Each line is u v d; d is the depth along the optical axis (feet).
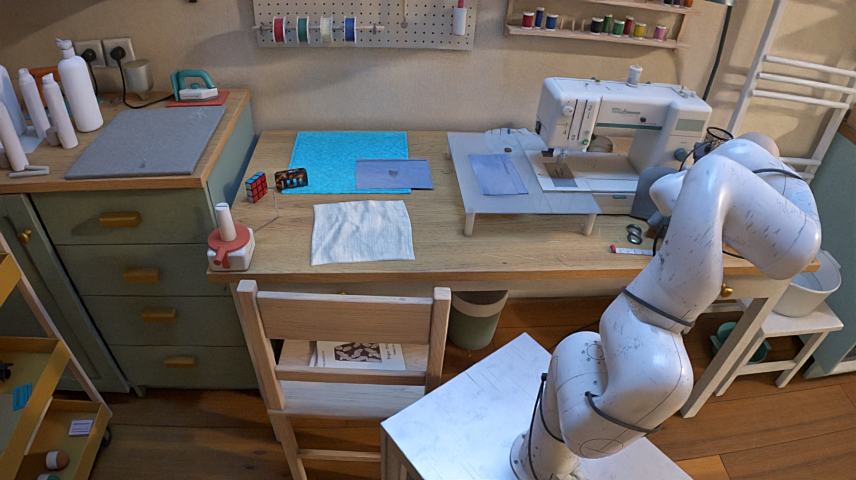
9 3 3.790
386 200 3.999
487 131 5.003
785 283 3.930
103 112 4.096
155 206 3.514
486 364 3.292
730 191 1.615
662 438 5.115
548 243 3.676
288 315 2.936
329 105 4.822
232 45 4.346
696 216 1.612
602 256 3.591
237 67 4.486
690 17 4.427
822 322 4.836
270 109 4.795
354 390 3.765
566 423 1.951
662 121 3.647
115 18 4.047
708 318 6.577
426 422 2.932
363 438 5.012
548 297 6.770
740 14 4.405
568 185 3.888
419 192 4.115
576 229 3.833
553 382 2.238
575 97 3.468
